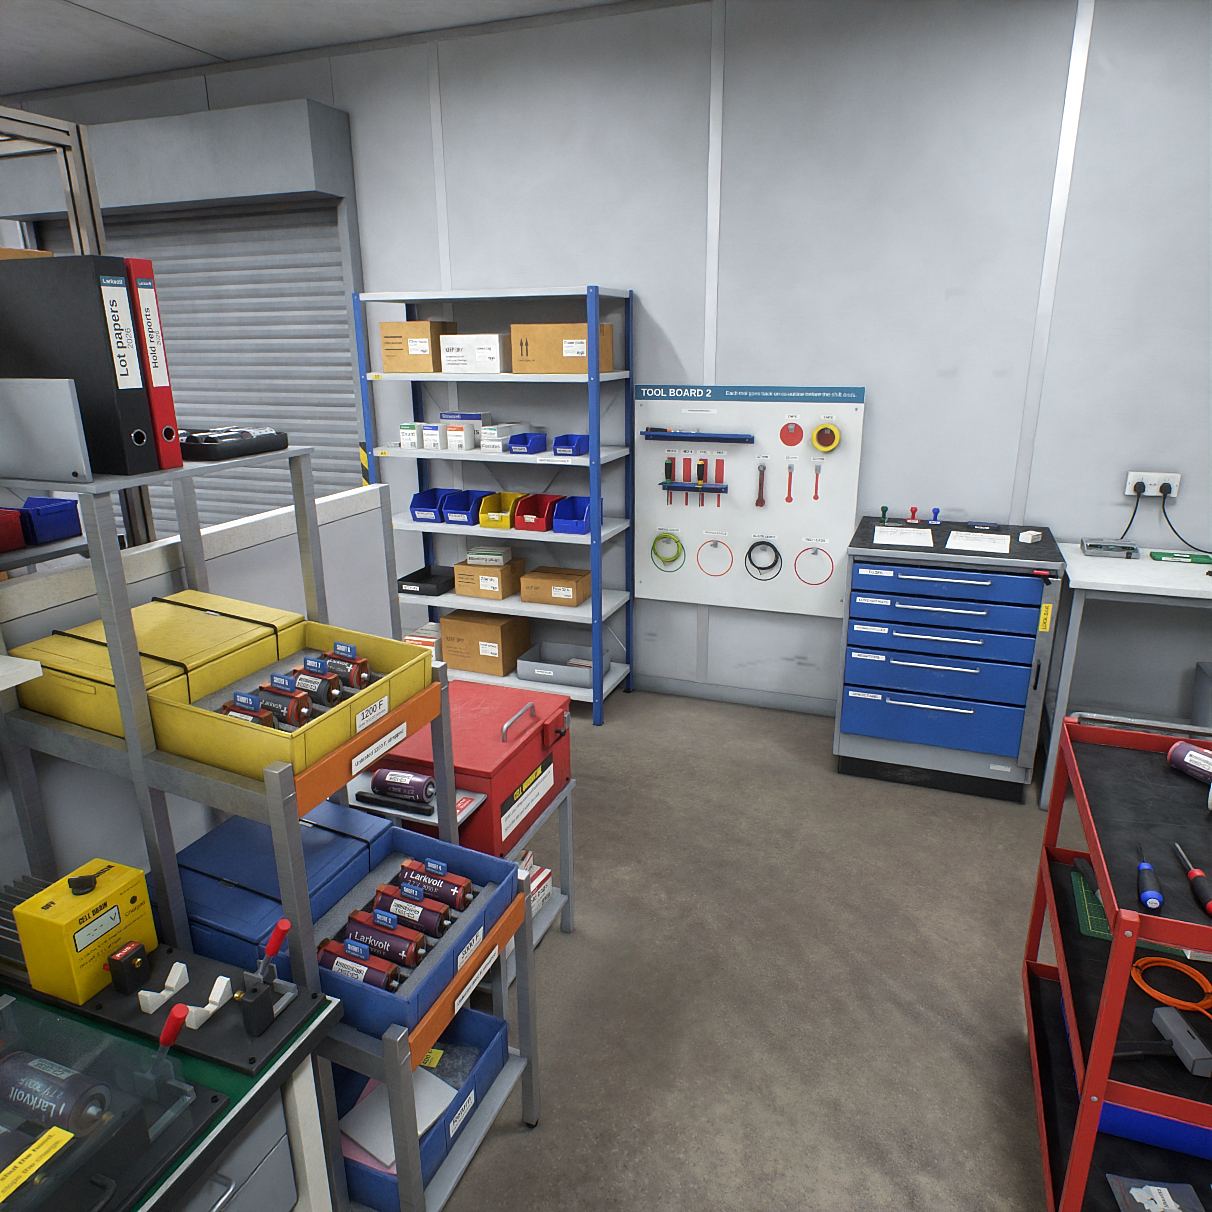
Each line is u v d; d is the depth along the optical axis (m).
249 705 1.412
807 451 3.704
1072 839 3.052
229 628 1.651
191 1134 1.027
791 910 2.691
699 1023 2.254
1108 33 2.989
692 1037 2.209
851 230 3.447
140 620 1.656
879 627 3.238
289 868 1.332
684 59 3.488
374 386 4.437
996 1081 2.070
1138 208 3.097
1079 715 2.025
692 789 3.413
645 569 4.131
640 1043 2.192
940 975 2.413
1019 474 3.478
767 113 3.436
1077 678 3.621
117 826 1.784
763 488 3.817
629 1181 1.835
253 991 1.162
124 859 1.809
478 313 4.119
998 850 2.991
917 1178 1.835
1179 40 2.927
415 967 1.566
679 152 3.595
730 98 3.469
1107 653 3.552
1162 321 3.167
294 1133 1.269
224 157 4.029
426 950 1.602
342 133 4.039
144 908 1.311
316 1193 1.314
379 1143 1.670
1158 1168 1.668
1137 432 3.293
